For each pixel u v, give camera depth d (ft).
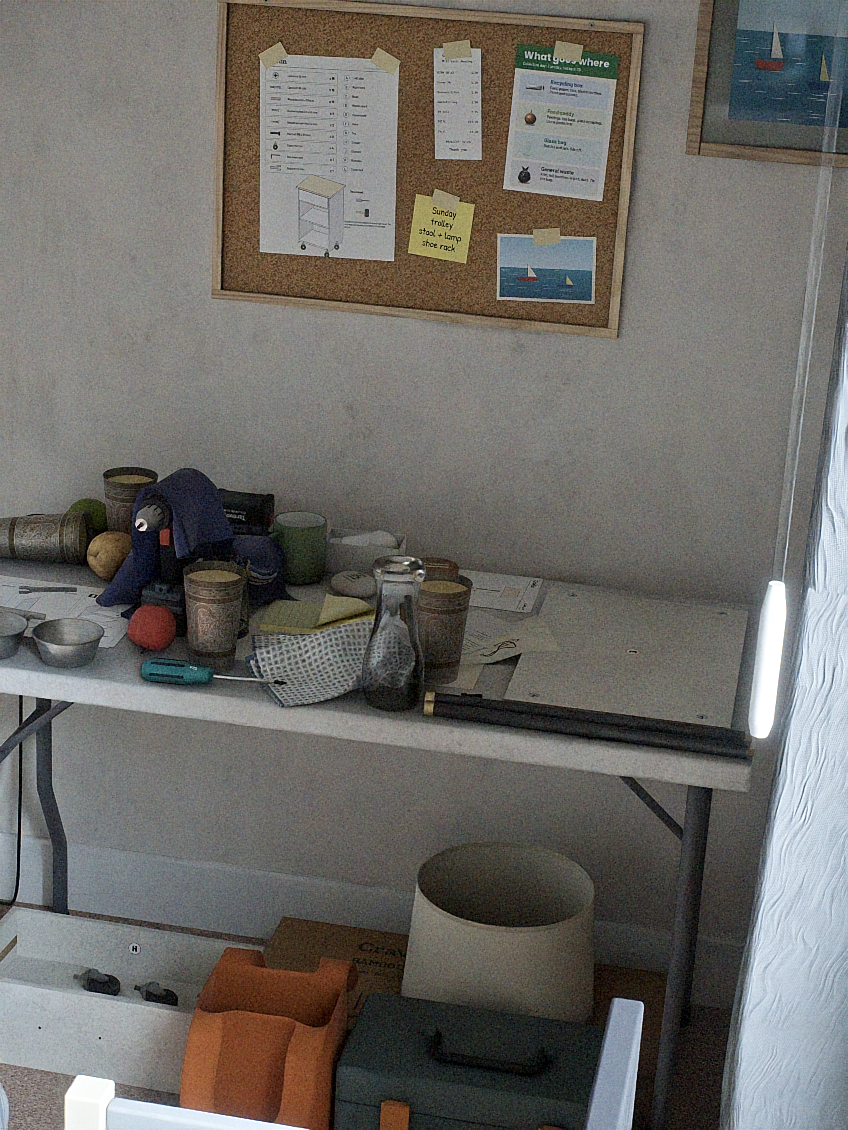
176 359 10.870
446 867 10.912
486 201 10.262
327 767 11.469
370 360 10.668
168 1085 10.388
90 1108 5.746
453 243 10.358
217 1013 9.707
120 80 10.448
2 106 10.611
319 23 10.139
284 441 10.901
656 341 10.349
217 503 9.798
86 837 11.913
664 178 10.084
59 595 10.142
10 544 10.487
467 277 10.403
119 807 11.807
